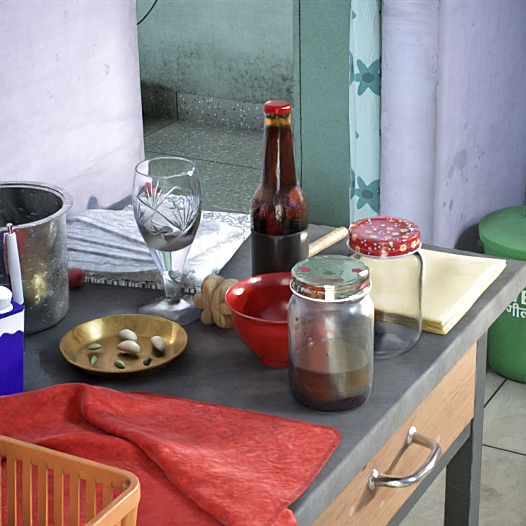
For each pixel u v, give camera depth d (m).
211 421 1.267
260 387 1.330
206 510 1.123
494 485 2.642
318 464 1.194
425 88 2.782
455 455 1.684
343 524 1.334
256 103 4.698
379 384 1.331
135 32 1.786
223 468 1.178
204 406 1.294
